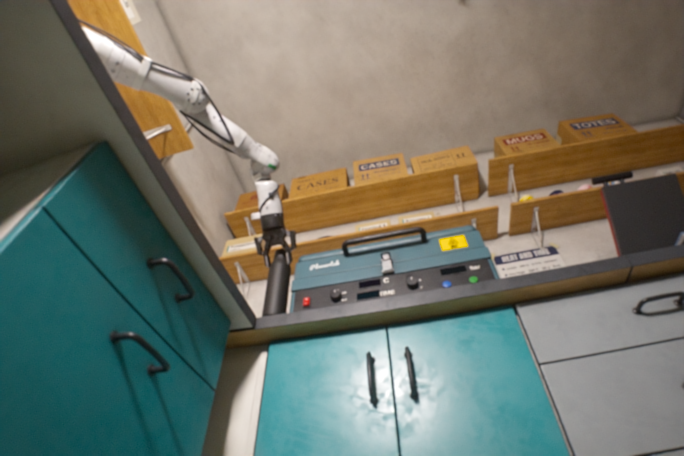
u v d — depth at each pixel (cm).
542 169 191.4
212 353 76.8
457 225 174.2
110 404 47.6
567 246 165.1
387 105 218.0
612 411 61.2
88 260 49.5
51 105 52.7
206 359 74.1
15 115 53.5
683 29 180.9
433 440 66.5
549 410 64.7
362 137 232.3
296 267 116.4
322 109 220.0
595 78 202.4
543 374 70.1
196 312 74.0
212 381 74.5
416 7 181.5
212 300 81.3
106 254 52.6
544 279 80.3
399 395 74.9
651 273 77.9
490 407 68.2
